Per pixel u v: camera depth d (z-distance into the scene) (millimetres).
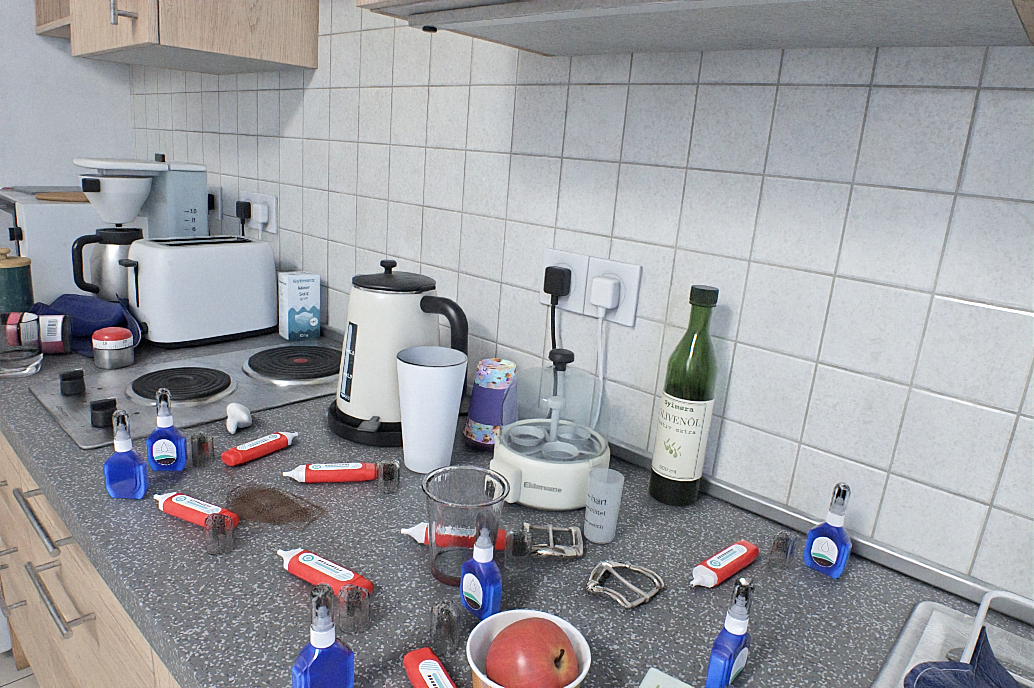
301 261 1468
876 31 601
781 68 734
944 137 640
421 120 1141
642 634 590
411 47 1132
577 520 773
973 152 626
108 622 825
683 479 808
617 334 937
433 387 809
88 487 745
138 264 1225
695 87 806
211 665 509
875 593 674
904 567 708
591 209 935
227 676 500
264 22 1223
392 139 1200
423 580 640
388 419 921
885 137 676
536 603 620
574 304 968
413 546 694
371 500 778
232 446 880
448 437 848
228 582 609
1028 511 637
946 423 676
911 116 657
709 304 767
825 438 763
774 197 762
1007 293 624
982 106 615
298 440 916
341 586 596
